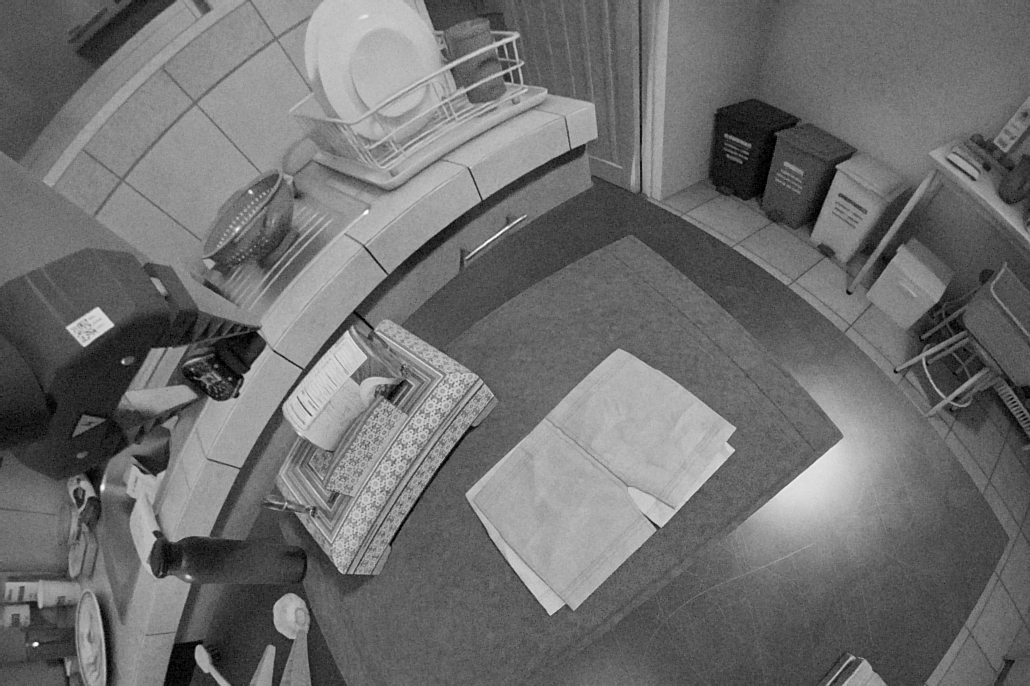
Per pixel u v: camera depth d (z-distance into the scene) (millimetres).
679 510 356
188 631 385
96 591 272
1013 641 1163
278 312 288
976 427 1200
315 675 352
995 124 403
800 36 494
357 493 281
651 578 353
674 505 349
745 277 372
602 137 982
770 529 359
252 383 290
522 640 351
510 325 364
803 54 555
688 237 374
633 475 350
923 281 957
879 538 359
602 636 355
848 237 1076
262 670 284
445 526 355
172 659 445
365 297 357
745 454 358
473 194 344
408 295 440
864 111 651
